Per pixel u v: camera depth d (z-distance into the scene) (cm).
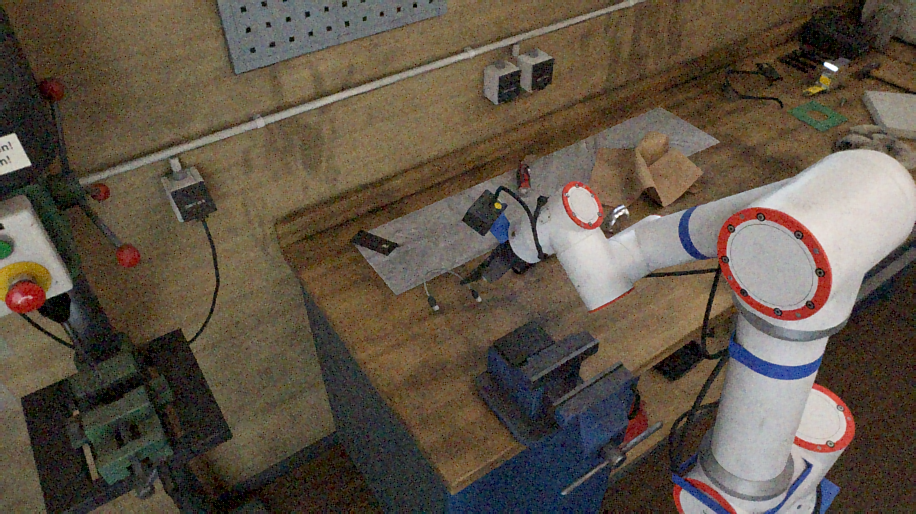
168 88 116.2
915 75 205.6
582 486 163.5
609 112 188.5
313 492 198.8
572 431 102.4
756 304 65.5
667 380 206.4
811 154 174.1
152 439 100.7
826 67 194.5
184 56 114.6
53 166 112.3
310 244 148.9
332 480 201.6
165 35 110.8
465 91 156.9
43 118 73.7
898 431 212.8
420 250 147.3
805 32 219.2
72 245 82.9
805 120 185.6
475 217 107.7
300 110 131.5
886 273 216.3
